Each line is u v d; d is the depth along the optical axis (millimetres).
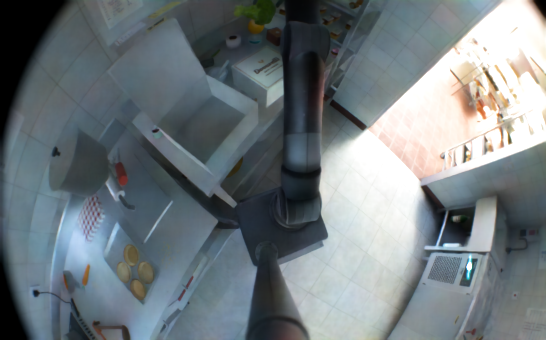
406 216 1795
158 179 559
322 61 311
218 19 575
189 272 610
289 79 327
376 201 1740
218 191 756
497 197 1056
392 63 1006
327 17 765
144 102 387
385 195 1775
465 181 1331
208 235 573
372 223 1692
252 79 580
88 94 264
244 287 1373
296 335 100
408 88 1199
